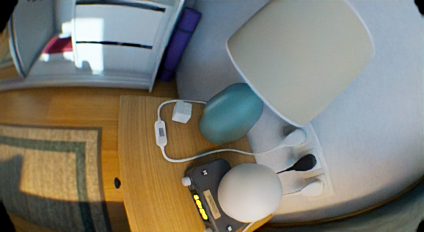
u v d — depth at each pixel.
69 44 0.528
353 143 0.209
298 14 0.113
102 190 0.508
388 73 0.124
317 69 0.128
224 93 0.304
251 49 0.164
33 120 0.347
